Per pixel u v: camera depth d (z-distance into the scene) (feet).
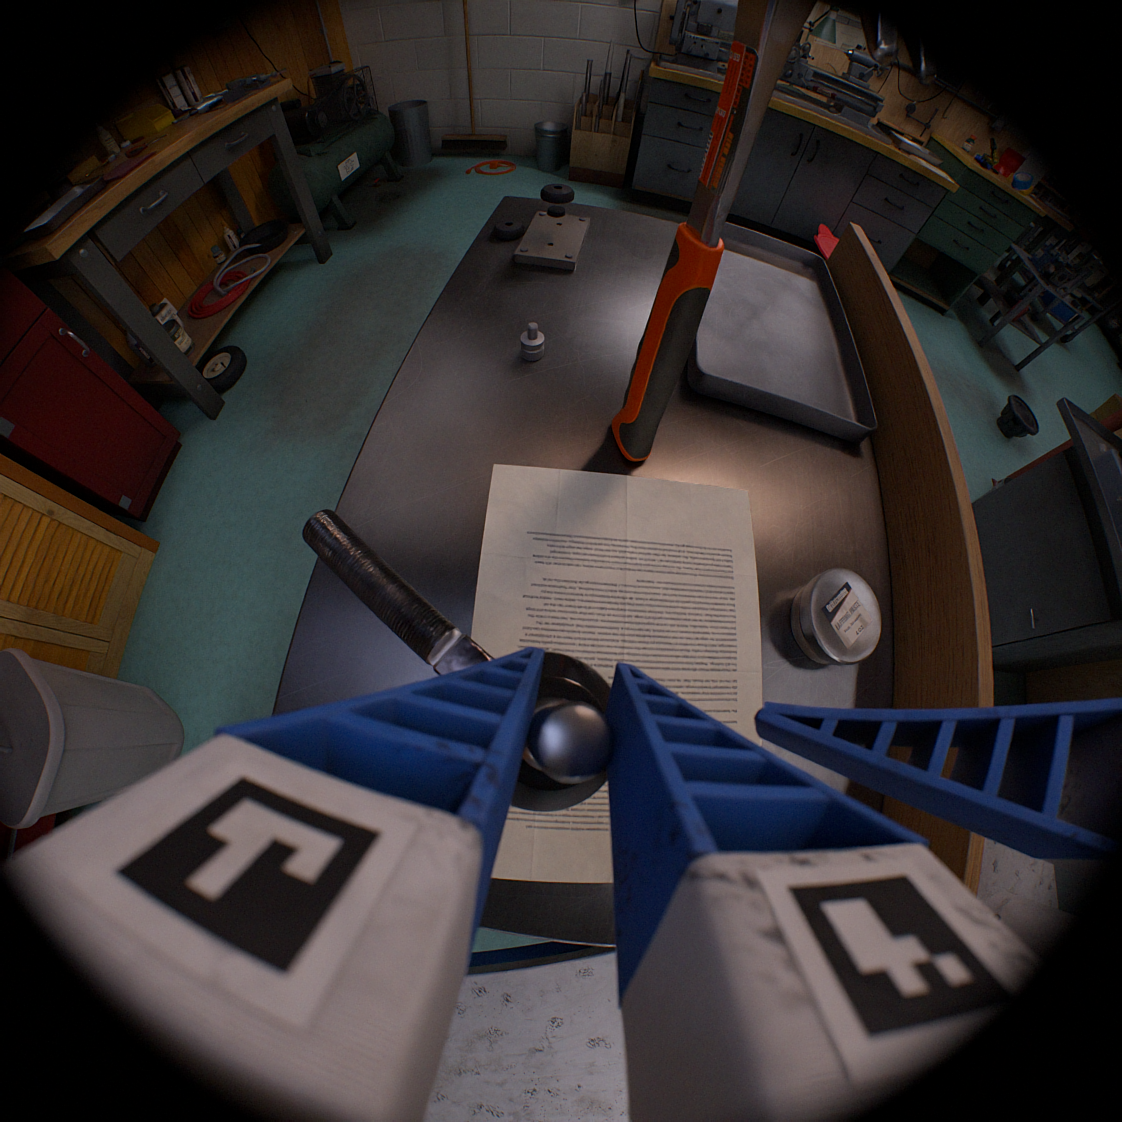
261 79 2.481
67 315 2.566
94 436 2.736
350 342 4.744
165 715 2.990
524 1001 0.771
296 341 4.753
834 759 0.215
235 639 3.494
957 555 0.772
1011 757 0.168
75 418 2.468
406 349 4.713
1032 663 3.154
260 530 3.869
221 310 4.048
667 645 0.935
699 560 1.005
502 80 5.296
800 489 1.094
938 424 0.866
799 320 1.346
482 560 0.977
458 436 1.083
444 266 5.317
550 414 1.120
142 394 3.959
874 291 1.140
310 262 5.394
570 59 4.787
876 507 1.097
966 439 5.003
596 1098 0.653
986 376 5.756
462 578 0.961
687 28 3.322
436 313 1.242
